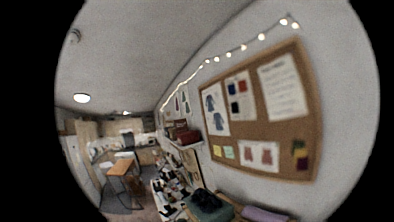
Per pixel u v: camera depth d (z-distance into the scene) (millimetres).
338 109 165
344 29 87
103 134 2543
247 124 449
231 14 438
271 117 357
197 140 750
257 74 395
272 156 348
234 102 499
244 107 455
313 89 229
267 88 365
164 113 1964
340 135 148
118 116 3274
